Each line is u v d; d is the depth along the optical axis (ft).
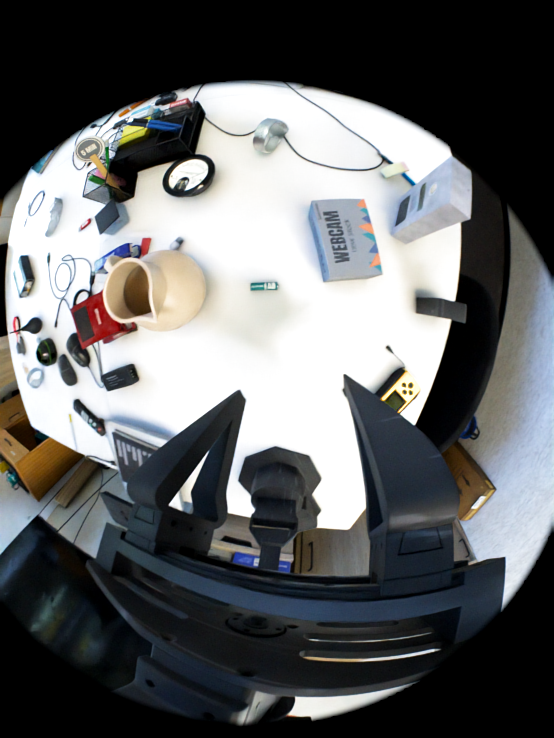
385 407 0.221
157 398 1.599
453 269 0.802
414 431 0.172
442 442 1.165
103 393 1.767
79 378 1.751
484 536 1.882
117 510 2.722
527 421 1.609
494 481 2.158
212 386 1.473
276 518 1.328
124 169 0.665
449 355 1.149
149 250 1.099
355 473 1.610
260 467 1.685
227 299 1.198
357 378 1.276
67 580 1.474
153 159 0.687
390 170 0.528
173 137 0.550
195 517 0.276
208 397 1.517
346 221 0.711
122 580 0.194
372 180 0.675
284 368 1.335
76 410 1.871
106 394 1.764
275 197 0.862
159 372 1.494
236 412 0.391
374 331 1.128
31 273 1.244
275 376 1.368
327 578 0.188
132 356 1.472
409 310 1.018
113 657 0.809
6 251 1.105
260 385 1.412
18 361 1.890
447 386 1.185
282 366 1.331
